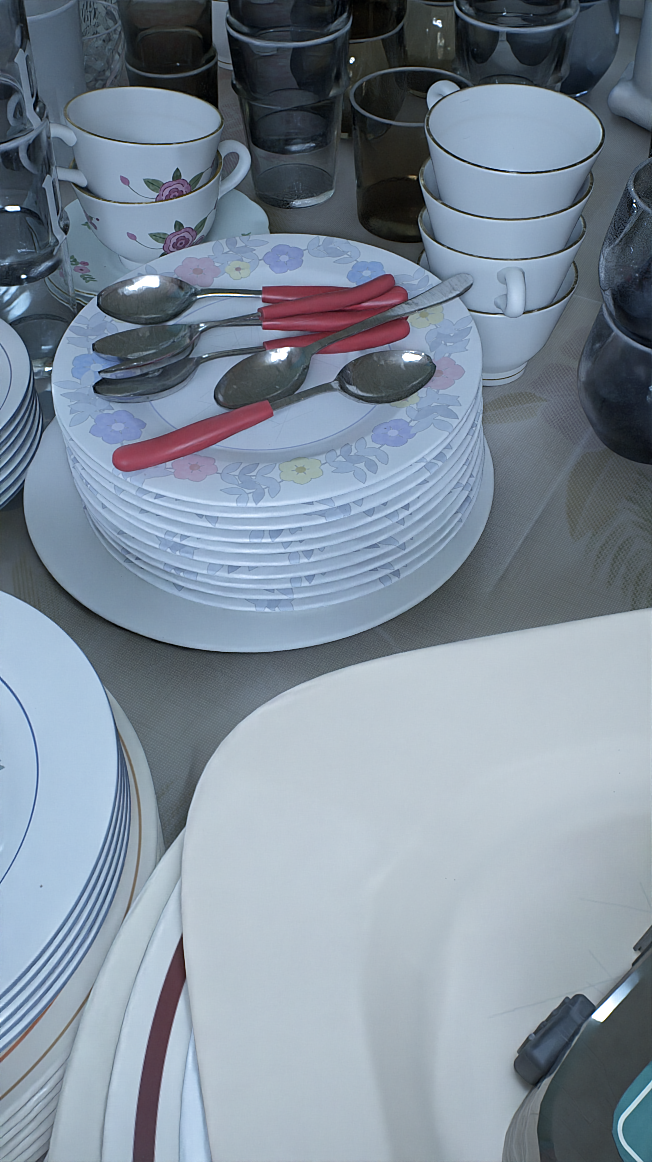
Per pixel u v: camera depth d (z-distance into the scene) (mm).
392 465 456
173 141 664
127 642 492
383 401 487
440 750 296
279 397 492
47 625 377
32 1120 319
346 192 758
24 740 354
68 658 367
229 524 453
